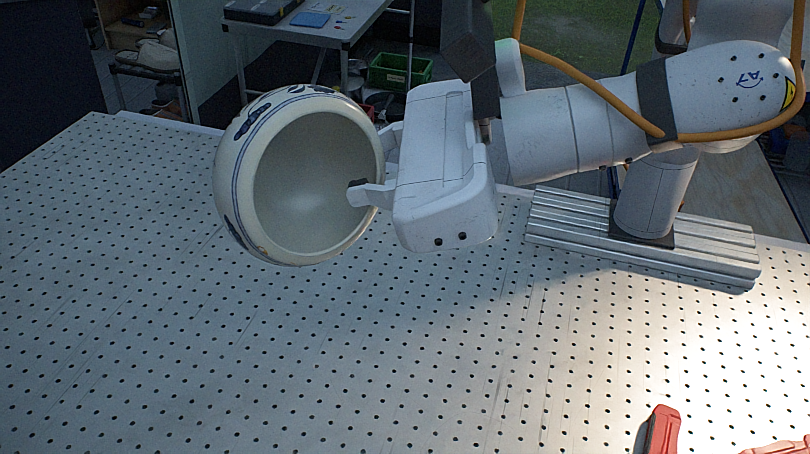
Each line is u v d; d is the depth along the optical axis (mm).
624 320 932
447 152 507
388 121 3049
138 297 928
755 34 487
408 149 520
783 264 1047
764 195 2269
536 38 3961
